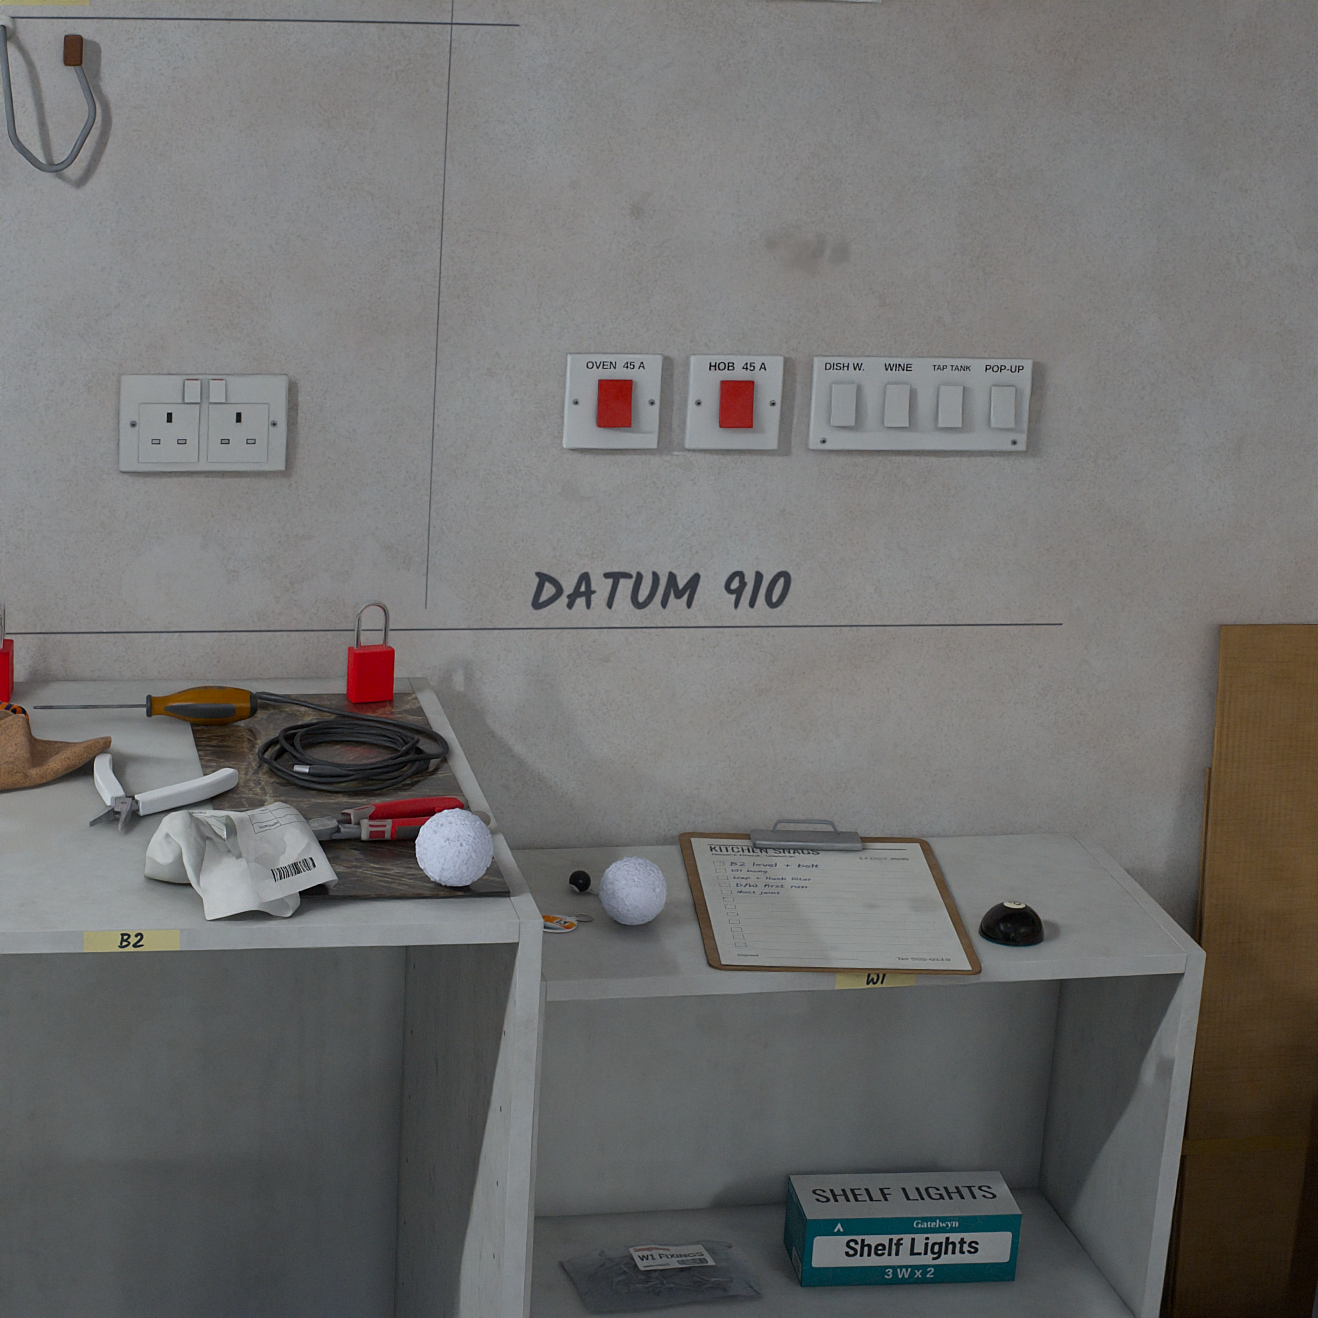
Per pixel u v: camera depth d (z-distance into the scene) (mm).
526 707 3074
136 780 2736
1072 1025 3177
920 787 3183
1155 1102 2976
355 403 2954
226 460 2932
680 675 3097
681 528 3054
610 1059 3122
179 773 2758
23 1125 3030
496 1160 2620
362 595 3009
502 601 3039
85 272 2867
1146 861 3259
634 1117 3146
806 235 2995
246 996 3037
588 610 3059
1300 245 3098
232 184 2872
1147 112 3027
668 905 2947
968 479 3098
